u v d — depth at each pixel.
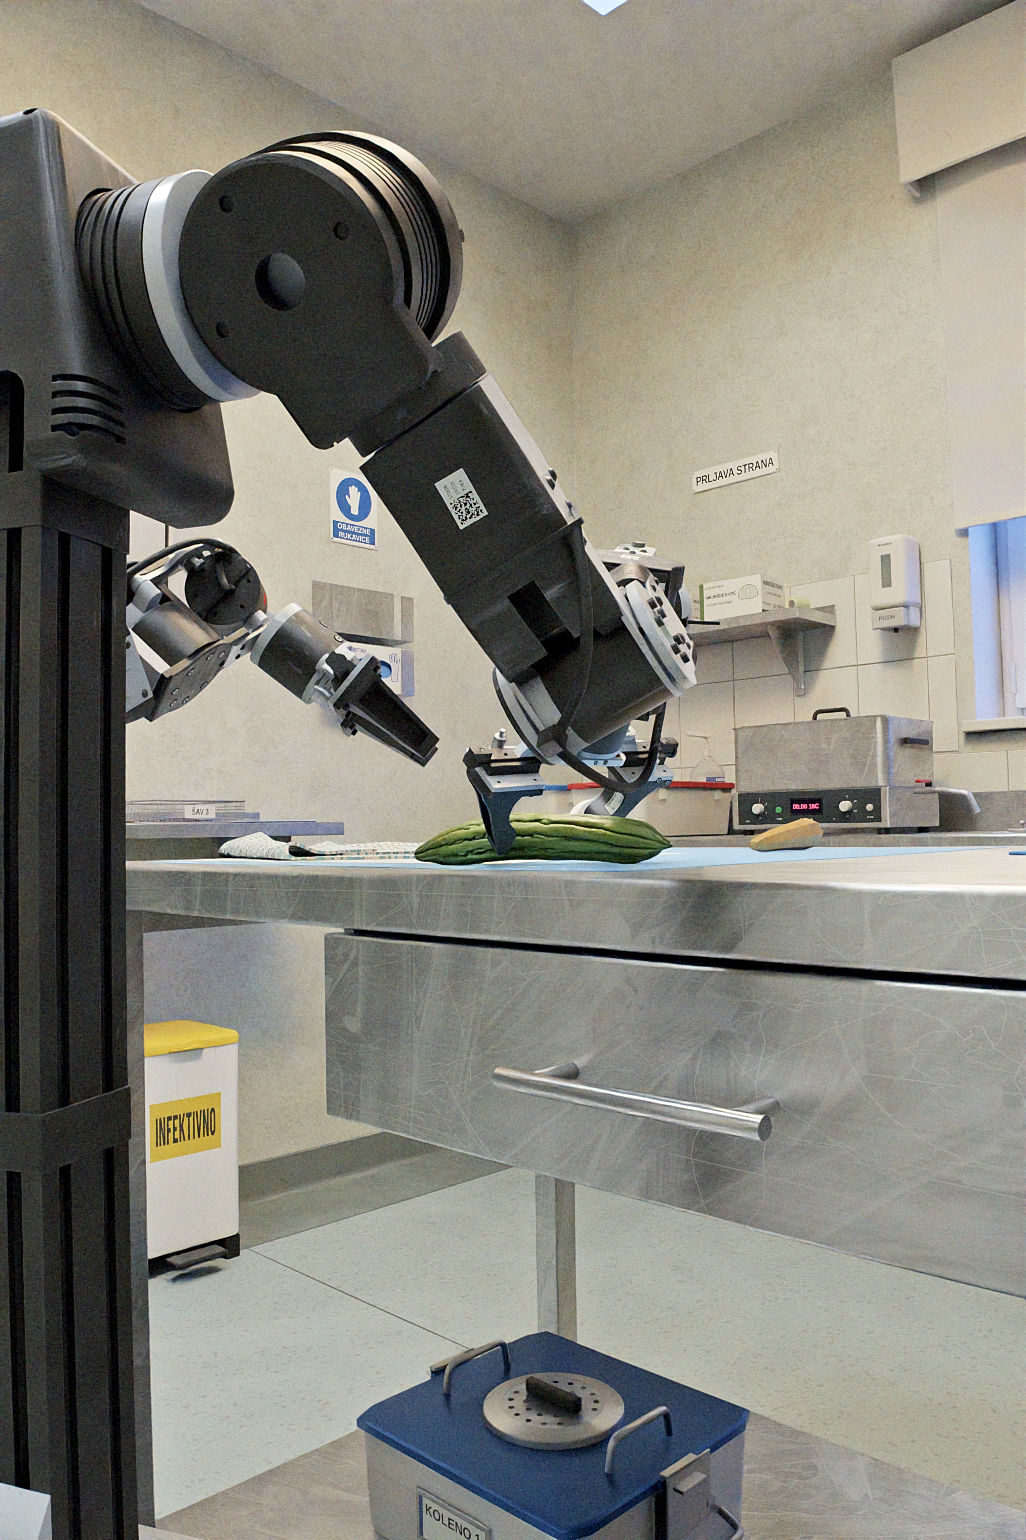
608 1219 2.676
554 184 3.625
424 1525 1.041
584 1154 0.628
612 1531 0.953
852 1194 0.514
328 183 0.425
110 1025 0.528
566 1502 0.961
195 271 0.456
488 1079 0.682
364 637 3.085
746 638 3.325
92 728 0.522
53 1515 0.472
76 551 0.514
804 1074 0.533
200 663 0.782
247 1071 2.838
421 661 3.314
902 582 2.901
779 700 3.265
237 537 2.892
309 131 3.108
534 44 2.944
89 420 0.457
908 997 0.498
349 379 0.463
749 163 3.374
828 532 3.169
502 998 0.676
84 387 0.458
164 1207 2.341
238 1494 1.172
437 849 0.867
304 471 3.049
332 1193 2.903
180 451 0.514
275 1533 1.103
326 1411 1.784
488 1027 0.683
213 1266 2.406
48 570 0.496
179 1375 1.906
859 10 2.811
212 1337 2.057
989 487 2.829
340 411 0.471
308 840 3.004
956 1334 2.004
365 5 2.782
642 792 0.858
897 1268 2.323
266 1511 1.141
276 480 2.984
